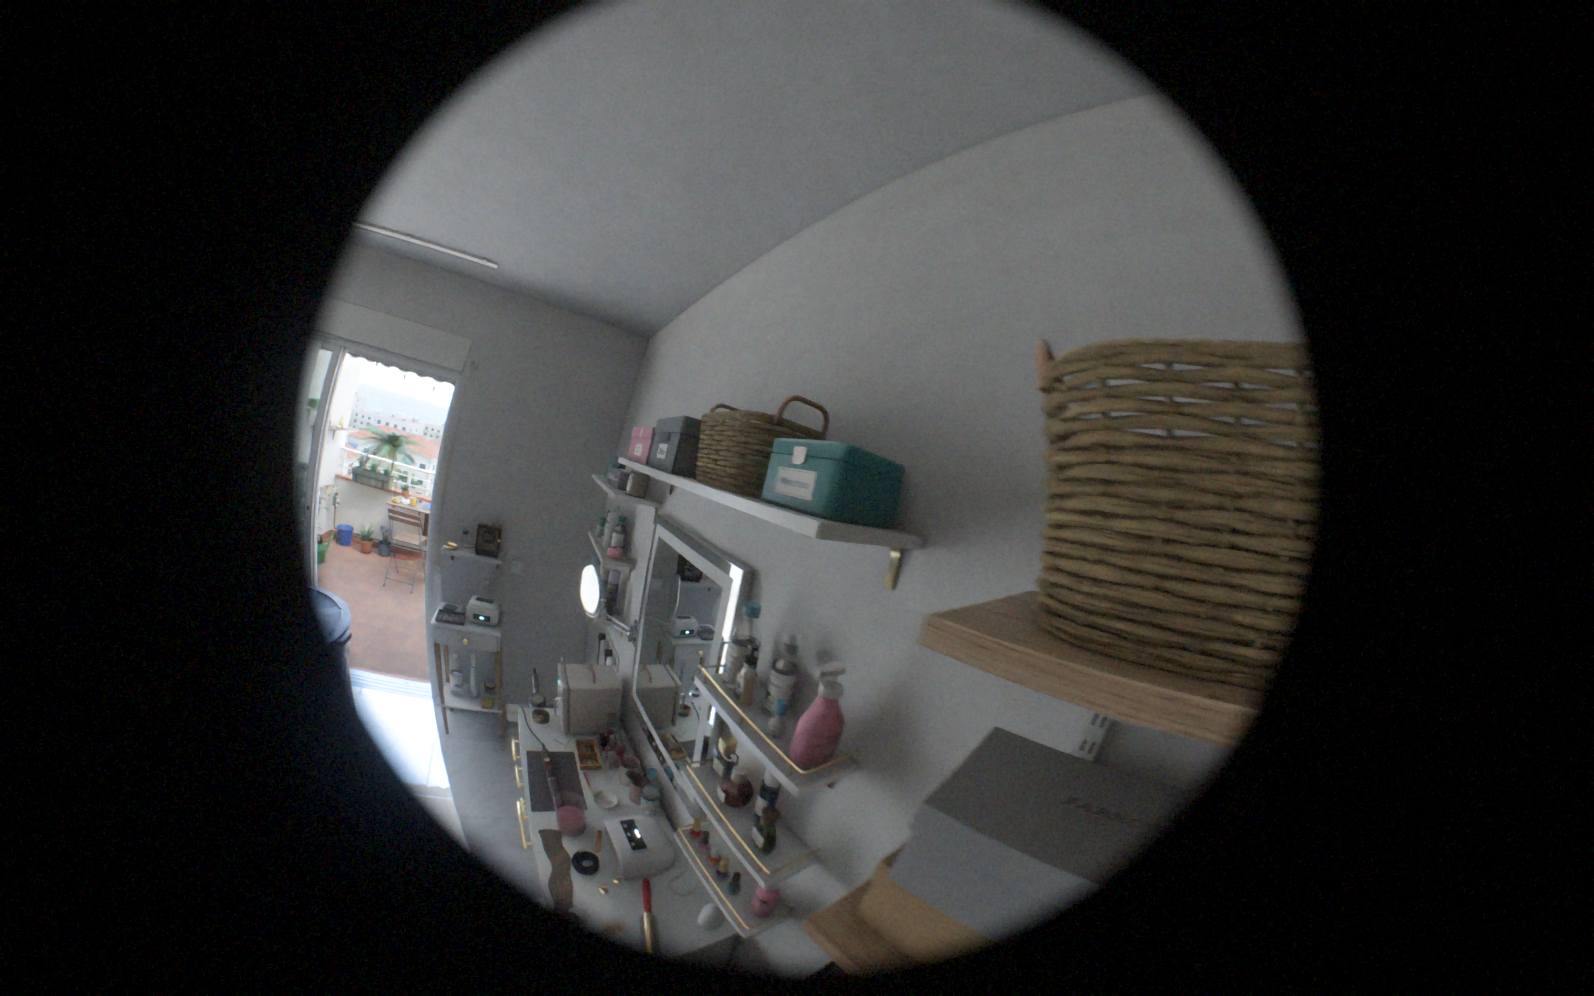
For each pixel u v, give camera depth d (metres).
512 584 1.733
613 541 1.459
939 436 0.501
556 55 0.353
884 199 0.710
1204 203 0.223
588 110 0.525
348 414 2.201
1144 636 0.123
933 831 0.164
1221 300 0.223
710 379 1.182
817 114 0.549
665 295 1.549
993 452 0.434
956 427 0.483
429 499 2.976
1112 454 0.154
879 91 0.465
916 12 0.285
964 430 0.472
